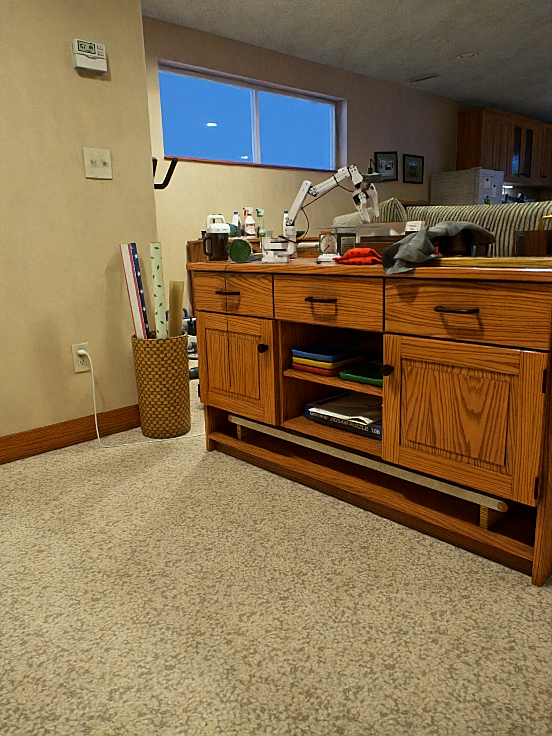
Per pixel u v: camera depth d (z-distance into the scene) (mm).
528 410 1222
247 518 1663
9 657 1129
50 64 2063
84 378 2320
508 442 1273
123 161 2306
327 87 5258
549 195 8538
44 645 1160
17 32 1974
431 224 1895
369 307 1490
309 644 1140
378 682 1038
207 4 3797
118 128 2273
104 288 2326
